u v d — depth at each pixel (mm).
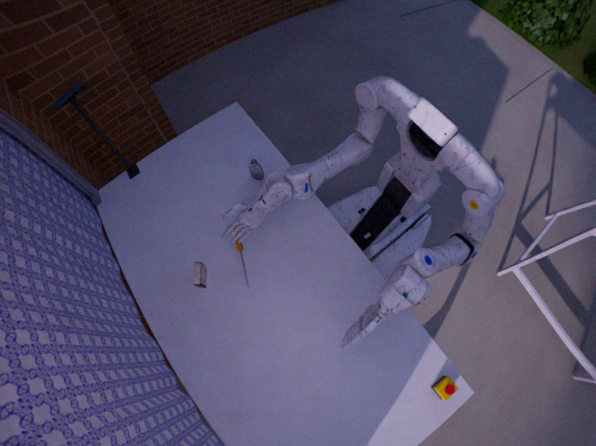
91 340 686
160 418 738
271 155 1386
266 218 1275
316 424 987
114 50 1412
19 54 977
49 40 1004
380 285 1173
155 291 1162
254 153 1390
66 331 603
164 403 821
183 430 813
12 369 417
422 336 1099
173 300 1151
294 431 977
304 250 1226
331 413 1002
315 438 967
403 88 846
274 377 1051
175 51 2433
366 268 1198
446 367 1052
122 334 882
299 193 1014
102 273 1032
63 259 789
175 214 1284
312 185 1028
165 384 940
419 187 1051
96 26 1084
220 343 1094
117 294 1031
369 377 1049
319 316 1133
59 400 464
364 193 1709
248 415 998
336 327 1118
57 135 1280
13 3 878
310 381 1046
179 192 1322
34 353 475
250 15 2588
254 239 1243
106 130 1588
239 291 1167
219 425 980
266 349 1089
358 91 932
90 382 576
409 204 1158
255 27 2748
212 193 1318
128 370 777
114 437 520
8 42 936
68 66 1134
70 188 1116
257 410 1005
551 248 1360
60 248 816
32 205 752
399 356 1074
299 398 1023
